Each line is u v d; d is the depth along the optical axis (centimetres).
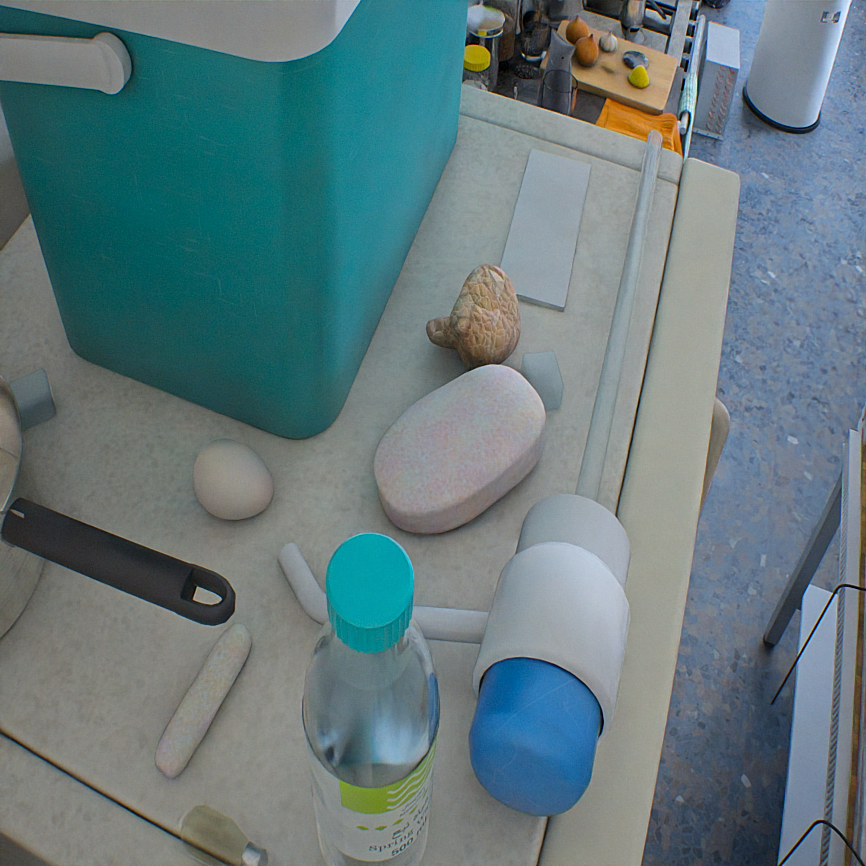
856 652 166.8
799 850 197.7
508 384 63.7
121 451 64.2
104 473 63.1
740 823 225.2
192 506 61.9
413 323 72.2
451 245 77.4
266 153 49.6
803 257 349.1
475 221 79.3
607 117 233.5
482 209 80.2
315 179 51.6
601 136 87.2
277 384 61.7
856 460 192.9
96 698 53.8
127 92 50.2
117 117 51.7
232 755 52.4
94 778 51.1
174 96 49.2
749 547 272.9
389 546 35.0
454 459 60.0
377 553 34.8
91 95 51.3
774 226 358.7
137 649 55.8
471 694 55.2
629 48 250.3
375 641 33.9
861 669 164.3
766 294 335.9
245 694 54.6
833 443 296.9
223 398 64.9
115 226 57.7
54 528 49.7
